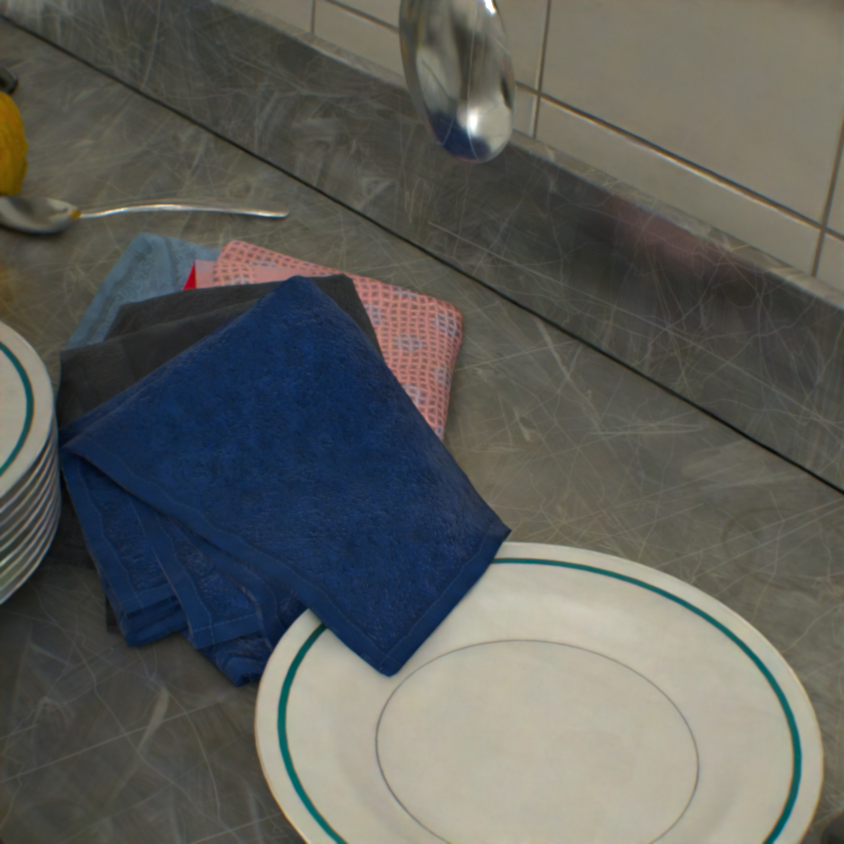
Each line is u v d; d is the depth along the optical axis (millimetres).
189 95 1155
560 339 950
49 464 728
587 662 716
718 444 873
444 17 582
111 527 729
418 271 1005
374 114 1014
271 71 1075
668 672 708
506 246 968
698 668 703
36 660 701
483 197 968
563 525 806
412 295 883
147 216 1041
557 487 832
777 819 626
